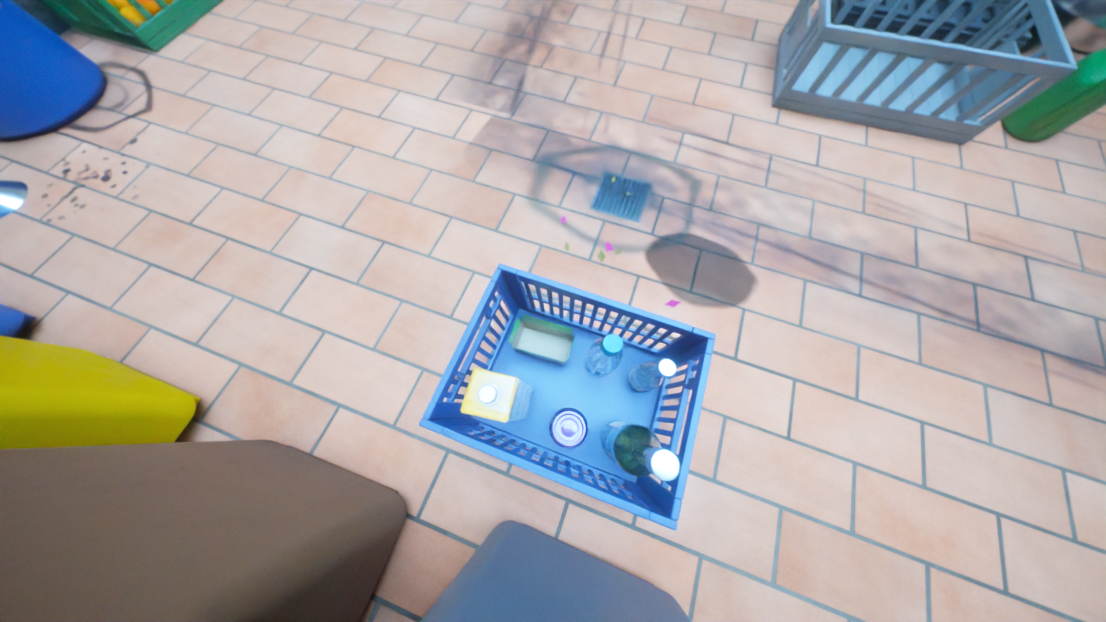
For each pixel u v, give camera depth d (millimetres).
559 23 1089
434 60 1021
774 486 586
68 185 842
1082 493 581
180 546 273
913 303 716
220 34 1072
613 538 558
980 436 616
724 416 631
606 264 754
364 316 707
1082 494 580
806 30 846
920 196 823
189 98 962
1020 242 772
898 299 719
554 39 1058
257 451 515
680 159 870
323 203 819
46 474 300
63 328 699
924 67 759
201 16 1101
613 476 557
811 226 792
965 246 769
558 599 353
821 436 617
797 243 773
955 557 547
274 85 980
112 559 239
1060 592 529
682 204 815
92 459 346
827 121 920
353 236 783
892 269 747
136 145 893
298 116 932
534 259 760
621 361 652
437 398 432
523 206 814
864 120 900
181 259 761
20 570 208
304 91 970
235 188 837
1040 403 639
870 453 606
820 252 764
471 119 926
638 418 612
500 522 567
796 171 853
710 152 878
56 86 874
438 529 564
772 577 538
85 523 262
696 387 441
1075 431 619
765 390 648
